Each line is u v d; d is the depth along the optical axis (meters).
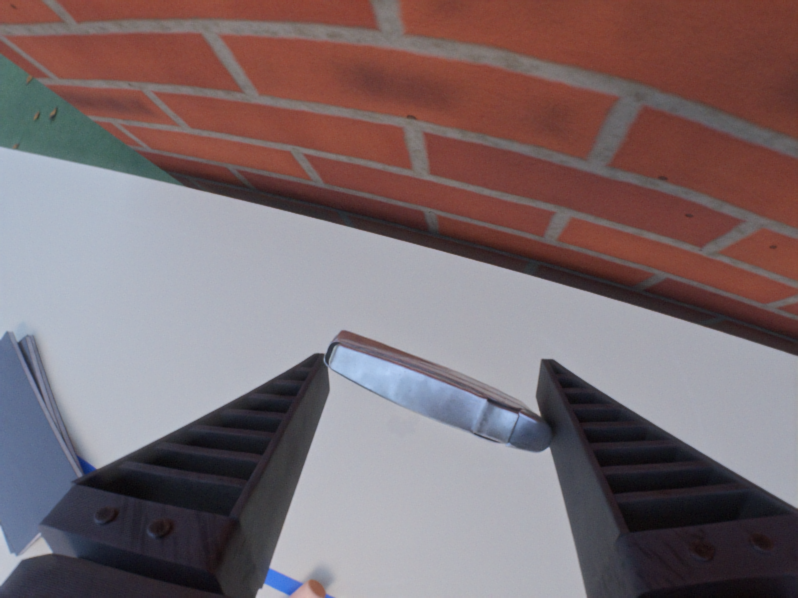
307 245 0.441
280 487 0.096
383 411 0.402
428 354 0.405
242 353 0.433
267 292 0.439
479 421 0.111
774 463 0.335
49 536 0.067
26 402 0.437
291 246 0.444
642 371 0.372
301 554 0.390
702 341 0.367
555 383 0.119
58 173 0.520
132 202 0.487
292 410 0.108
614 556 0.067
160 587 0.054
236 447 0.100
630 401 0.370
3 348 0.456
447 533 0.375
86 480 0.079
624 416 0.104
